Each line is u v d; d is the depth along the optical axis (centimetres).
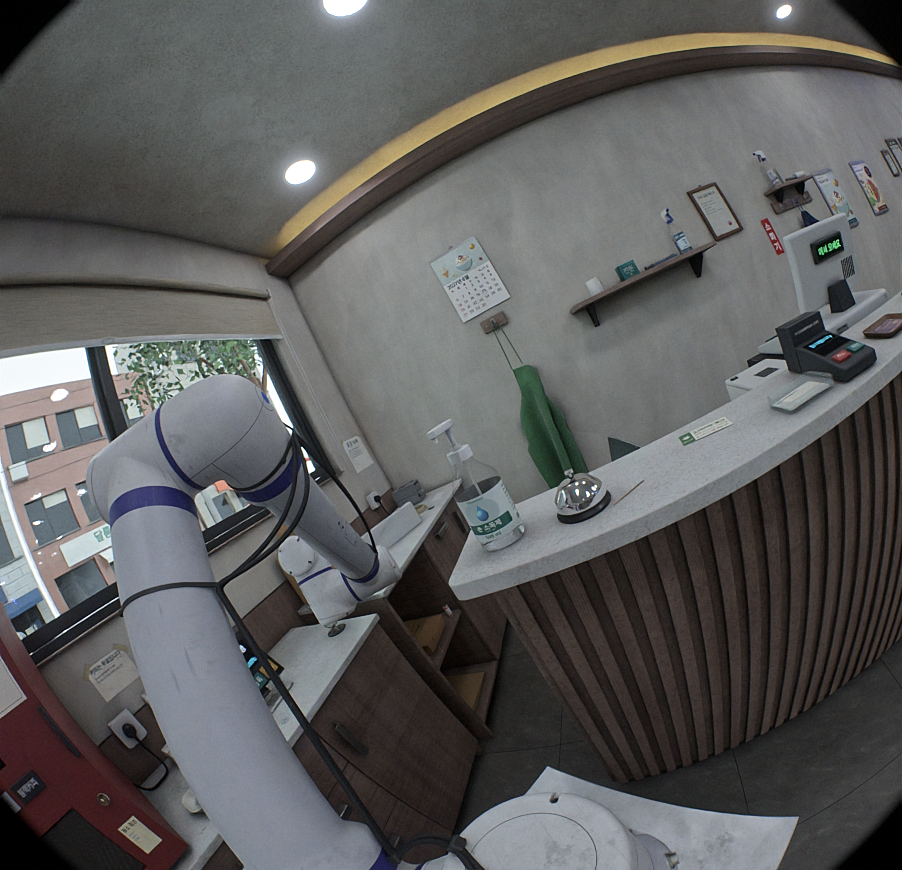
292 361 184.2
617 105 134.0
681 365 165.2
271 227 168.7
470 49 95.6
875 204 82.5
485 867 12.7
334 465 185.3
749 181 123.8
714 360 159.1
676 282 155.6
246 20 41.7
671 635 49.5
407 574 146.2
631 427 179.9
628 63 107.9
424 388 204.1
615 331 171.1
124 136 54.2
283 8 43.9
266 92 79.2
